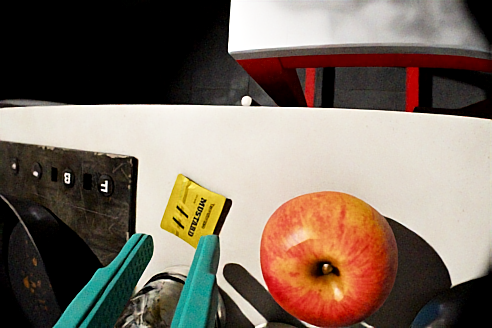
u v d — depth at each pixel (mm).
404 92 873
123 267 114
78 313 84
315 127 158
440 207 134
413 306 138
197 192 181
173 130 194
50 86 1541
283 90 283
